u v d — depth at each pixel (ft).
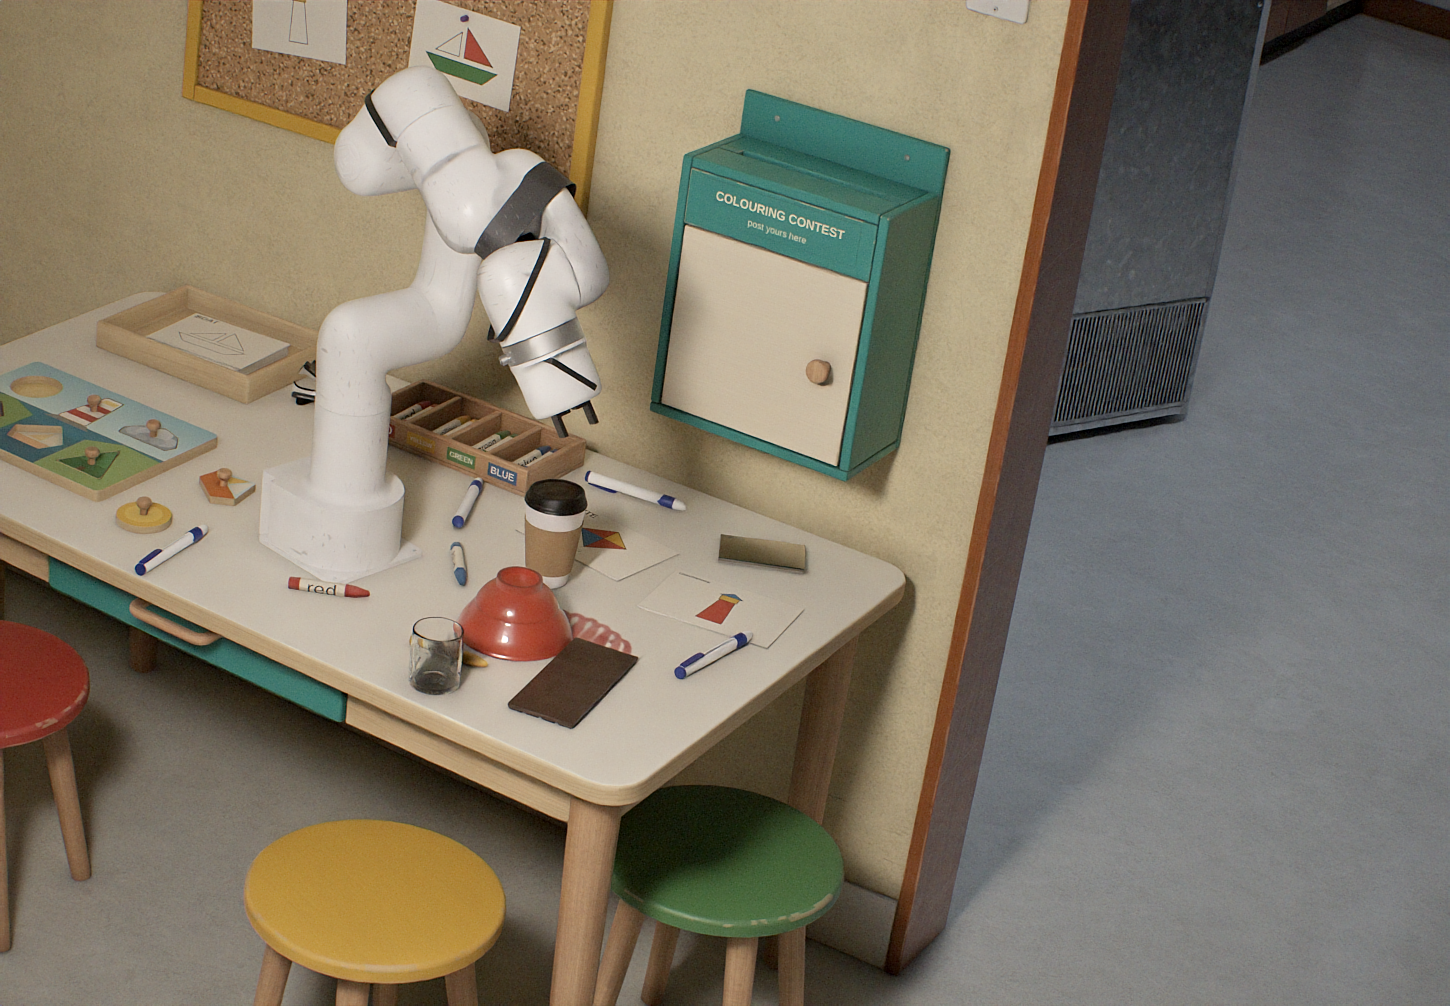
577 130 9.501
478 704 8.105
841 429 8.900
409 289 8.688
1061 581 13.478
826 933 10.171
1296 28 25.536
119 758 10.691
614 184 9.566
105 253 11.045
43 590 11.897
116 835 10.172
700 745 8.132
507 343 7.854
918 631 9.518
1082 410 15.144
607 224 9.640
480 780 8.245
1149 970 10.315
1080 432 15.351
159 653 11.531
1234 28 14.494
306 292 10.512
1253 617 13.400
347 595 8.611
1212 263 15.270
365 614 8.530
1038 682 12.436
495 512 9.353
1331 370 16.966
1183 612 13.342
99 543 8.714
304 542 8.732
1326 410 16.279
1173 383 15.529
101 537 8.756
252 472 9.378
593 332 9.834
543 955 9.876
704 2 9.115
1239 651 13.021
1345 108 23.488
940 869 10.068
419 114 7.935
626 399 9.856
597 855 8.061
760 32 9.040
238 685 11.380
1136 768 11.802
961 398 9.109
